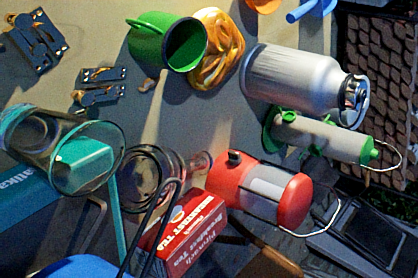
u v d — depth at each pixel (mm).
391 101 2819
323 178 2944
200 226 715
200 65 715
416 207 3565
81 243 514
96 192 522
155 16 617
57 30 510
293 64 833
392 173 2943
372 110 2898
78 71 555
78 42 548
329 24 1229
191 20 635
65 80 541
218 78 758
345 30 2883
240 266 2302
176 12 692
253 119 946
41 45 489
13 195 441
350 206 3400
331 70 828
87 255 475
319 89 804
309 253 3152
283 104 850
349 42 2852
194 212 734
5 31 460
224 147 865
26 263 456
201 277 2002
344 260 2914
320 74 809
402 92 2763
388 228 3191
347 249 3003
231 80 852
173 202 466
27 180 463
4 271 437
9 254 439
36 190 456
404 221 3468
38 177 468
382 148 2961
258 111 959
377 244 3026
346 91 803
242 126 911
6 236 433
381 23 2718
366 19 2768
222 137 854
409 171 2895
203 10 736
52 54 521
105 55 587
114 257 562
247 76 859
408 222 3460
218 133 840
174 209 741
